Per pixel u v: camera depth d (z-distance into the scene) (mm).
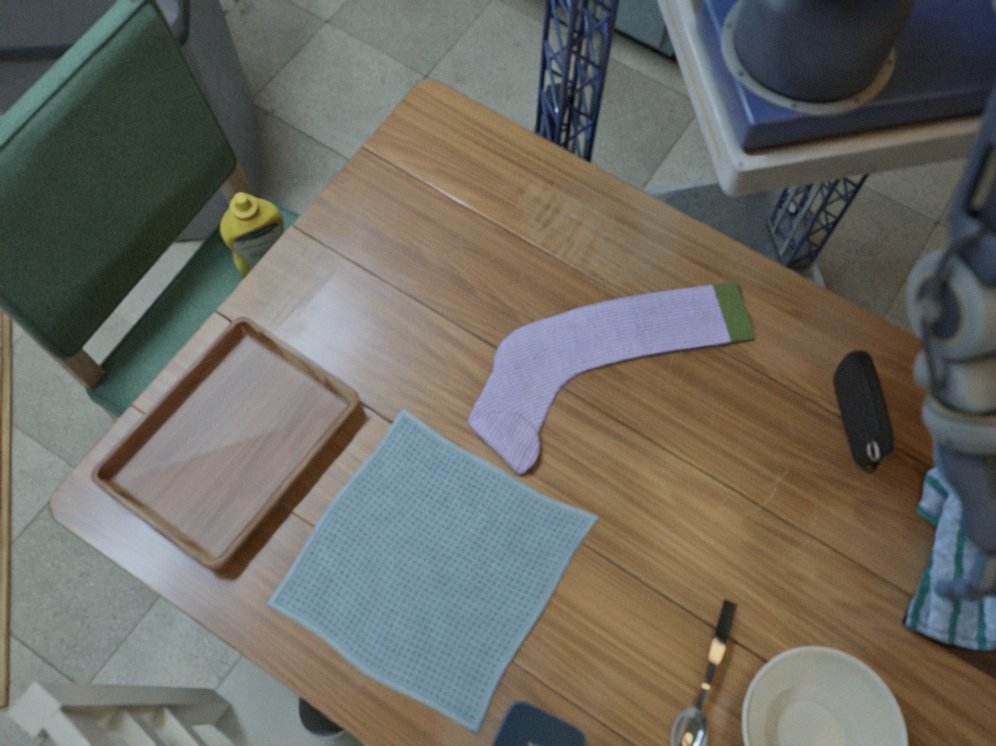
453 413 1210
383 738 1055
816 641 1106
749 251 1315
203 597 1113
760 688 1051
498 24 2445
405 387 1224
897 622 1116
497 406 1210
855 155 923
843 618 1117
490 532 1148
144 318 1563
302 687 1075
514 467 1170
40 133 1199
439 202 1339
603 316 1264
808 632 1110
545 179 1357
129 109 1304
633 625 1109
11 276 1256
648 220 1332
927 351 616
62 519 1147
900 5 825
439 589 1120
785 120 883
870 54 848
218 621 1102
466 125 1392
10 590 1851
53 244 1286
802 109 884
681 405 1221
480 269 1296
